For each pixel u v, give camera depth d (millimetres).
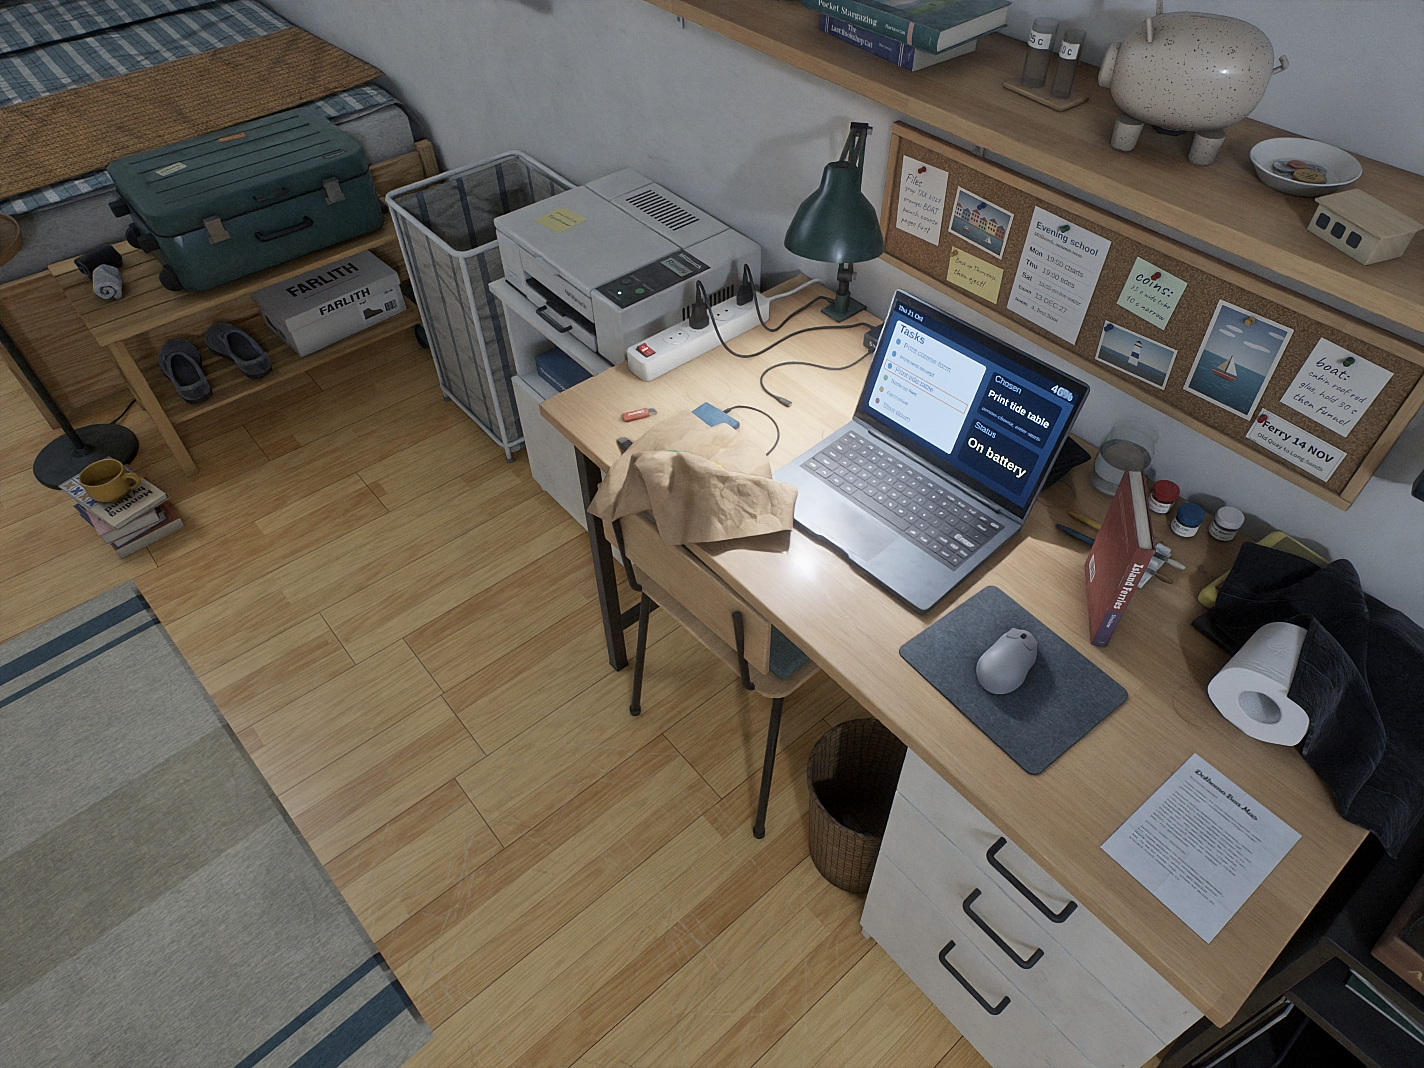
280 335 2602
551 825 1790
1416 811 1044
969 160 1363
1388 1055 1066
